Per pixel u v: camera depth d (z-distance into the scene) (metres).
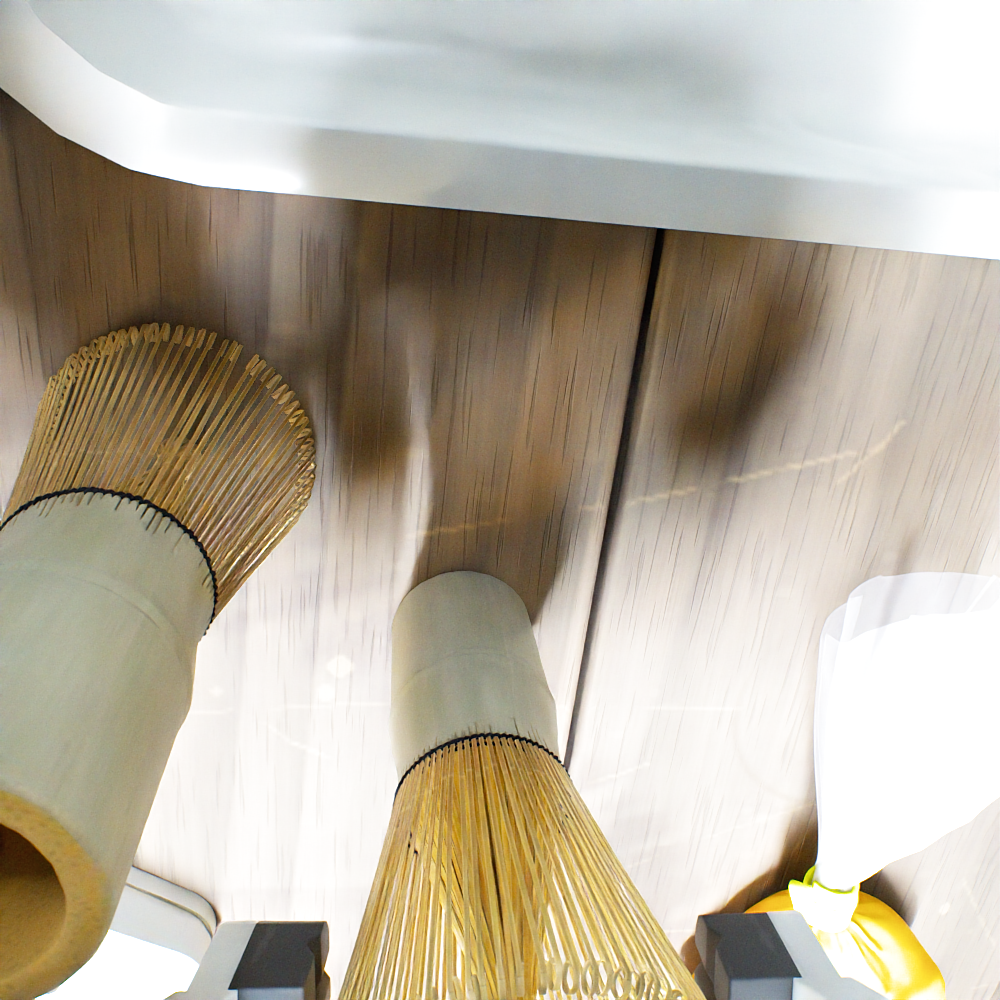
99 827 0.082
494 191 0.127
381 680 0.208
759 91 0.159
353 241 0.165
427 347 0.176
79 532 0.113
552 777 0.141
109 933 0.205
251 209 0.161
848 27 0.158
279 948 0.118
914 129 0.163
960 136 0.164
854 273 0.181
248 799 0.217
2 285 0.160
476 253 0.169
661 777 0.232
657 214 0.131
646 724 0.224
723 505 0.200
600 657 0.214
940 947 0.279
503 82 0.150
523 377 0.181
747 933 0.122
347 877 0.232
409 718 0.161
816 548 0.209
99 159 0.154
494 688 0.160
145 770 0.093
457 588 0.190
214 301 0.166
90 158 0.154
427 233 0.167
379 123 0.123
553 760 0.149
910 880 0.263
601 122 0.141
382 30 0.148
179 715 0.108
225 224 0.161
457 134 0.124
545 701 0.167
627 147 0.130
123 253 0.161
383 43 0.148
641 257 0.174
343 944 0.243
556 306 0.176
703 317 0.181
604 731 0.223
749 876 0.253
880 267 0.181
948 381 0.195
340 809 0.222
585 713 0.221
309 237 0.164
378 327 0.173
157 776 0.098
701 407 0.189
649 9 0.152
